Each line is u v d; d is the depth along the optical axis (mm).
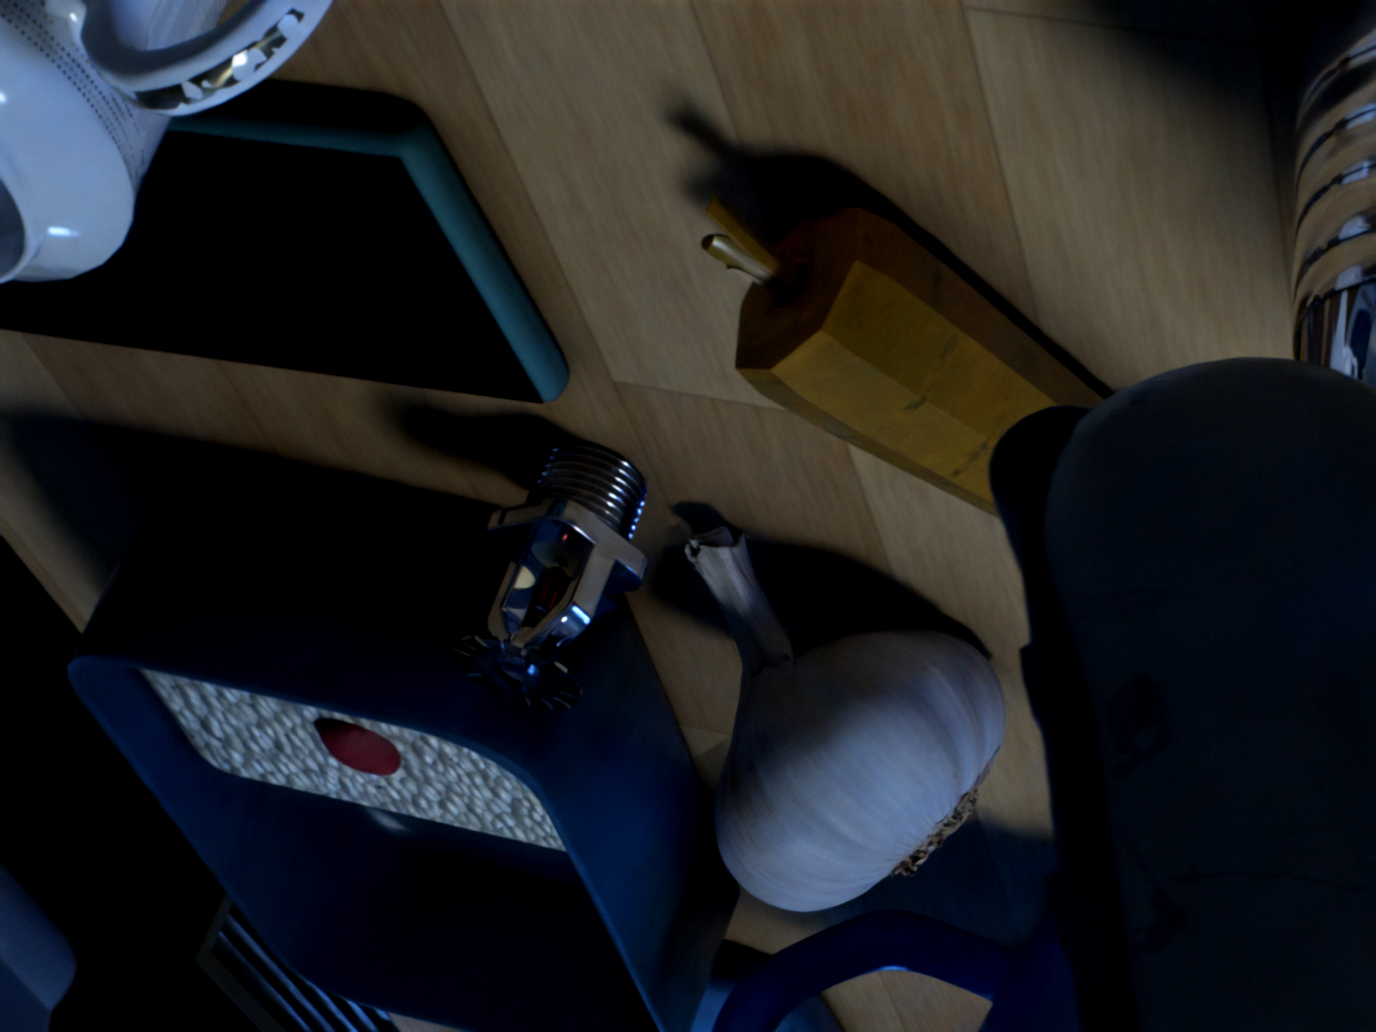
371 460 634
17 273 416
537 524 591
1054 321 518
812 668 603
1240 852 85
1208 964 83
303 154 523
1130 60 454
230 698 660
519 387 569
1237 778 86
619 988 772
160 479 654
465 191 532
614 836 668
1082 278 505
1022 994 690
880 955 711
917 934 711
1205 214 481
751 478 594
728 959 808
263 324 577
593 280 550
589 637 635
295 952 770
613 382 578
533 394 570
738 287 537
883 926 711
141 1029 2377
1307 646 89
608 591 607
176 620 631
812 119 489
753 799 600
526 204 535
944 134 483
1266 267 488
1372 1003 82
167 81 373
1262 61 446
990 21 456
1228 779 86
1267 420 93
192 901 2405
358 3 499
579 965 776
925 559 602
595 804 653
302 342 579
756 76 484
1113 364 524
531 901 785
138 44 385
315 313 568
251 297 570
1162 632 89
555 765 628
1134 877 85
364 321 565
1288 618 89
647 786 682
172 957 2392
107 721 662
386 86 517
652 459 599
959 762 604
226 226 551
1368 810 85
